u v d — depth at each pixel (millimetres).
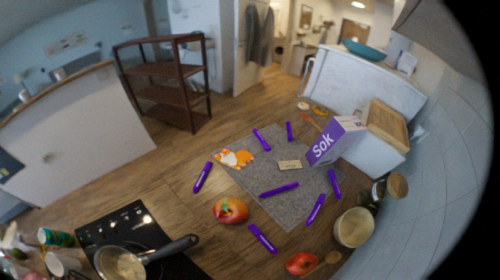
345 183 373
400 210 168
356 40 2754
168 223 323
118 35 2751
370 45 1775
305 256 193
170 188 403
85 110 863
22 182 613
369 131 325
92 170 1200
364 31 2319
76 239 232
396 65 442
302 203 346
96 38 2432
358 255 161
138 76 3309
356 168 408
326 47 499
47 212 844
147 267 188
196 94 1634
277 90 2508
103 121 1021
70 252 186
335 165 430
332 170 394
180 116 1931
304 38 2725
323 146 368
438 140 141
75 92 734
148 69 1399
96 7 1768
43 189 831
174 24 2110
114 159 1320
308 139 526
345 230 252
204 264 237
